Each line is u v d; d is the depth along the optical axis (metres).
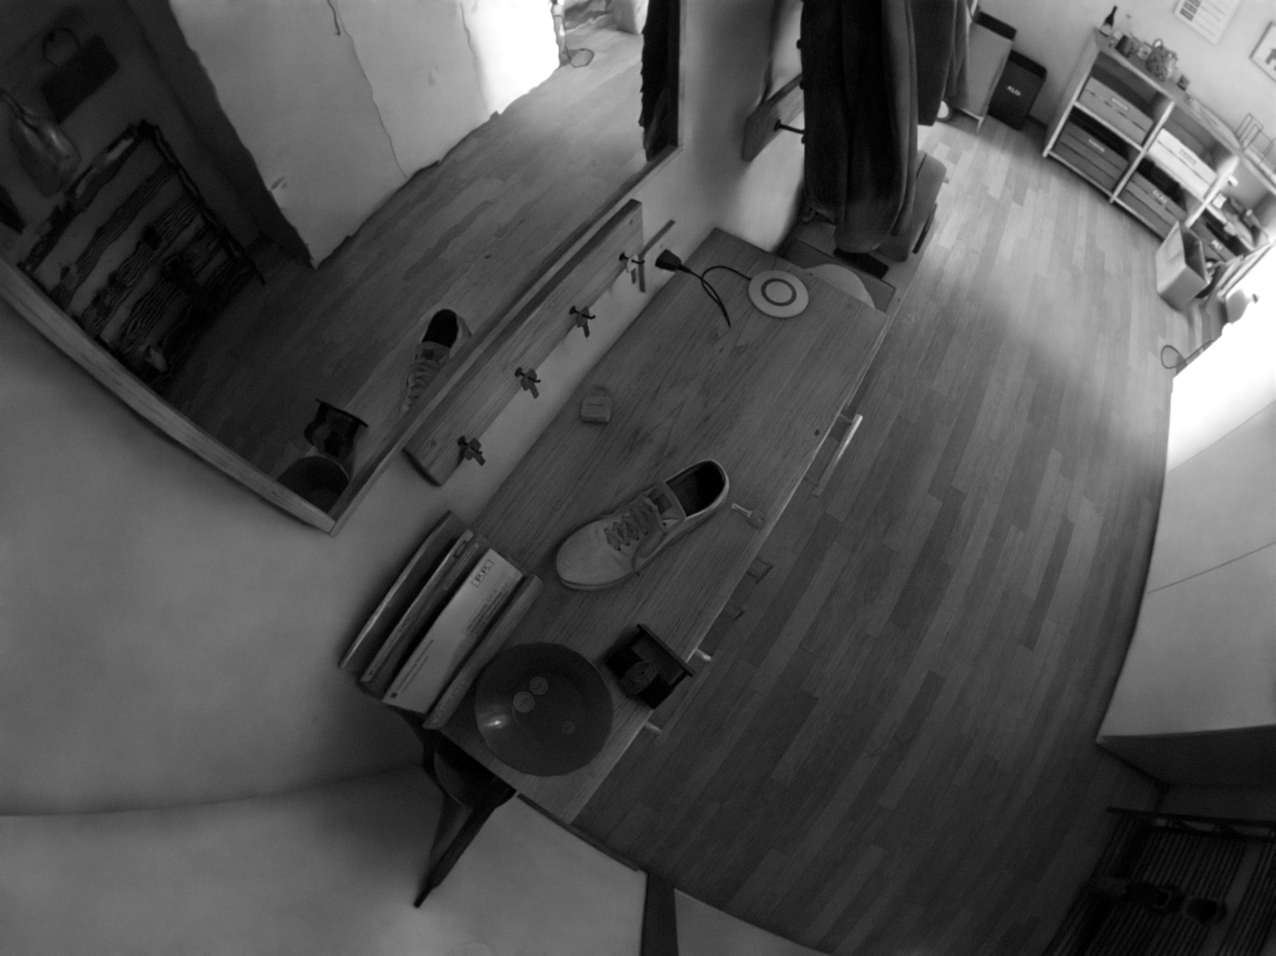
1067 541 1.605
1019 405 1.802
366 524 0.554
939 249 2.077
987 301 1.978
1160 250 2.093
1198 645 1.015
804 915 1.207
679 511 0.700
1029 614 1.521
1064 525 1.627
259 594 0.436
